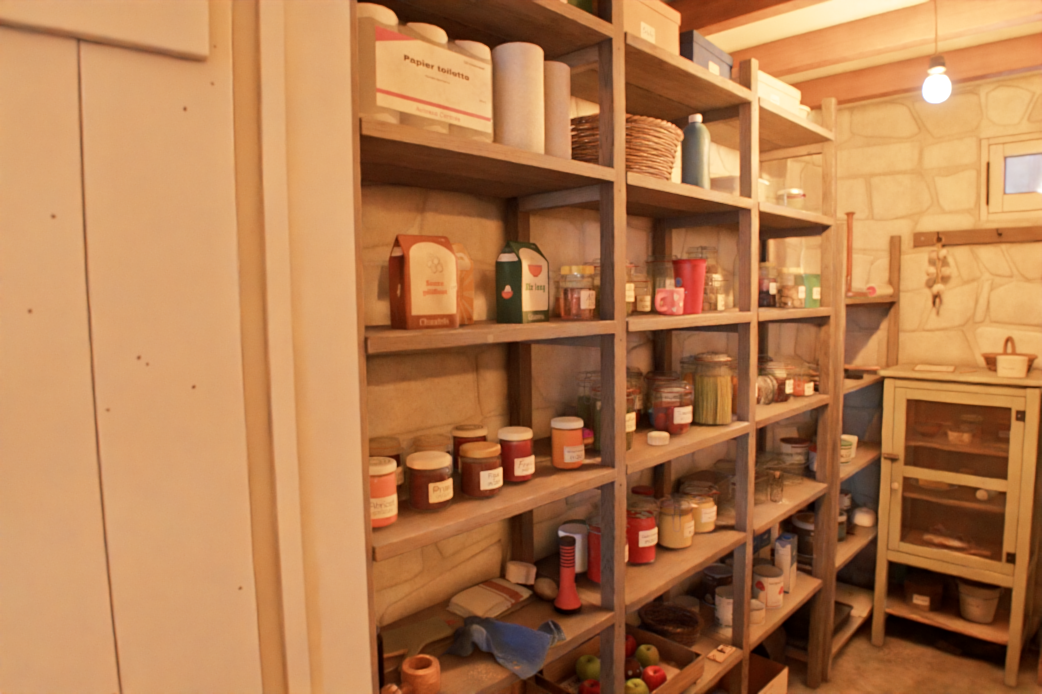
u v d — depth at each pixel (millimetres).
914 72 2374
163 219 638
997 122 2644
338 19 790
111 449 617
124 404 623
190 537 668
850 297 2625
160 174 633
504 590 1512
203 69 654
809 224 2286
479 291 1578
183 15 620
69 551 596
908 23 1932
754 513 2091
